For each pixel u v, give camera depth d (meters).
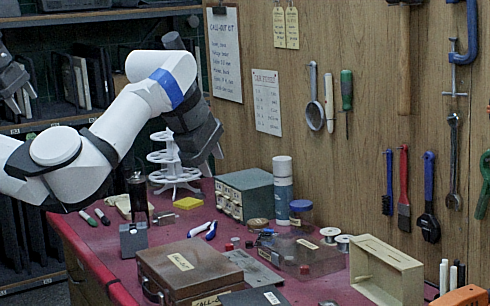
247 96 2.057
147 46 4.196
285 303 1.259
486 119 1.238
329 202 1.751
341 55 1.595
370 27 1.483
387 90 1.468
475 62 1.238
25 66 3.864
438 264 1.421
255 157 2.080
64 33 3.935
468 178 1.303
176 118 1.221
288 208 1.826
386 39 1.443
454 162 1.315
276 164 1.799
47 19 3.301
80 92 3.600
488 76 1.217
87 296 1.927
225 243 1.742
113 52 4.097
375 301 1.376
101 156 1.047
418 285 1.286
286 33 1.791
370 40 1.491
